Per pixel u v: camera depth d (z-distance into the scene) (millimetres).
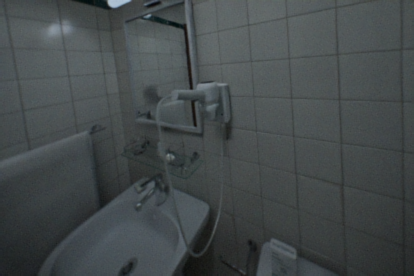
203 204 690
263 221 587
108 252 632
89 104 835
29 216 581
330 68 441
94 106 855
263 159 563
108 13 943
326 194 477
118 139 959
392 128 391
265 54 523
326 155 466
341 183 455
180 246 535
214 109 506
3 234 528
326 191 476
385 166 405
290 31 480
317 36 448
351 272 465
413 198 386
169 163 620
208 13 613
